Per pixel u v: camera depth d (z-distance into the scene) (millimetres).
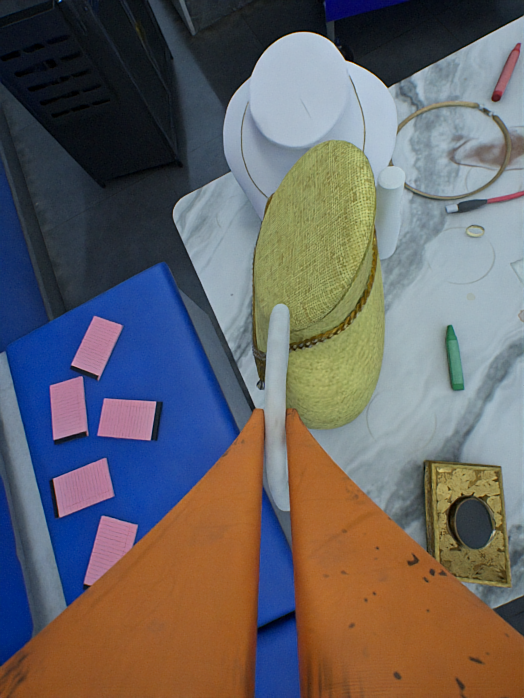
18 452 843
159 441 746
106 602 61
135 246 1458
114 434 761
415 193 487
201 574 66
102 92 1135
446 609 59
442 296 447
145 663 52
